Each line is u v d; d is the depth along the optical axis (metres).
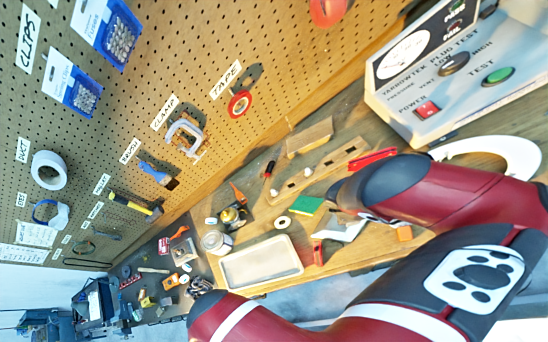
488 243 0.210
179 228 1.140
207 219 0.935
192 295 0.991
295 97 0.593
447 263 0.212
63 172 0.613
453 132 0.463
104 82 0.474
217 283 0.932
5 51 0.398
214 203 0.966
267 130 0.705
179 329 2.135
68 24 0.380
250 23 0.424
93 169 0.703
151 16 0.389
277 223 0.734
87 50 0.418
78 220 0.968
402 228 0.510
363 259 0.569
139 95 0.513
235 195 0.884
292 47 0.477
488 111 0.425
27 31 0.378
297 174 0.683
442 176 0.268
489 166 0.430
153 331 2.467
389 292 0.220
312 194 0.669
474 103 0.415
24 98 0.475
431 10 0.408
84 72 0.450
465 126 0.455
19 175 0.671
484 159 0.435
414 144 0.493
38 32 0.382
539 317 0.380
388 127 0.545
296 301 1.334
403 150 0.523
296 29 0.447
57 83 0.420
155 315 1.267
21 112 0.501
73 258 1.264
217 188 0.957
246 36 0.443
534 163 0.380
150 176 0.784
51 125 0.542
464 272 0.196
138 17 0.387
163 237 1.244
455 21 0.415
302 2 0.409
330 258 0.625
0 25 0.366
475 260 0.202
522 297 0.684
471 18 0.413
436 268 0.215
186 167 0.774
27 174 0.673
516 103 0.411
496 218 0.230
